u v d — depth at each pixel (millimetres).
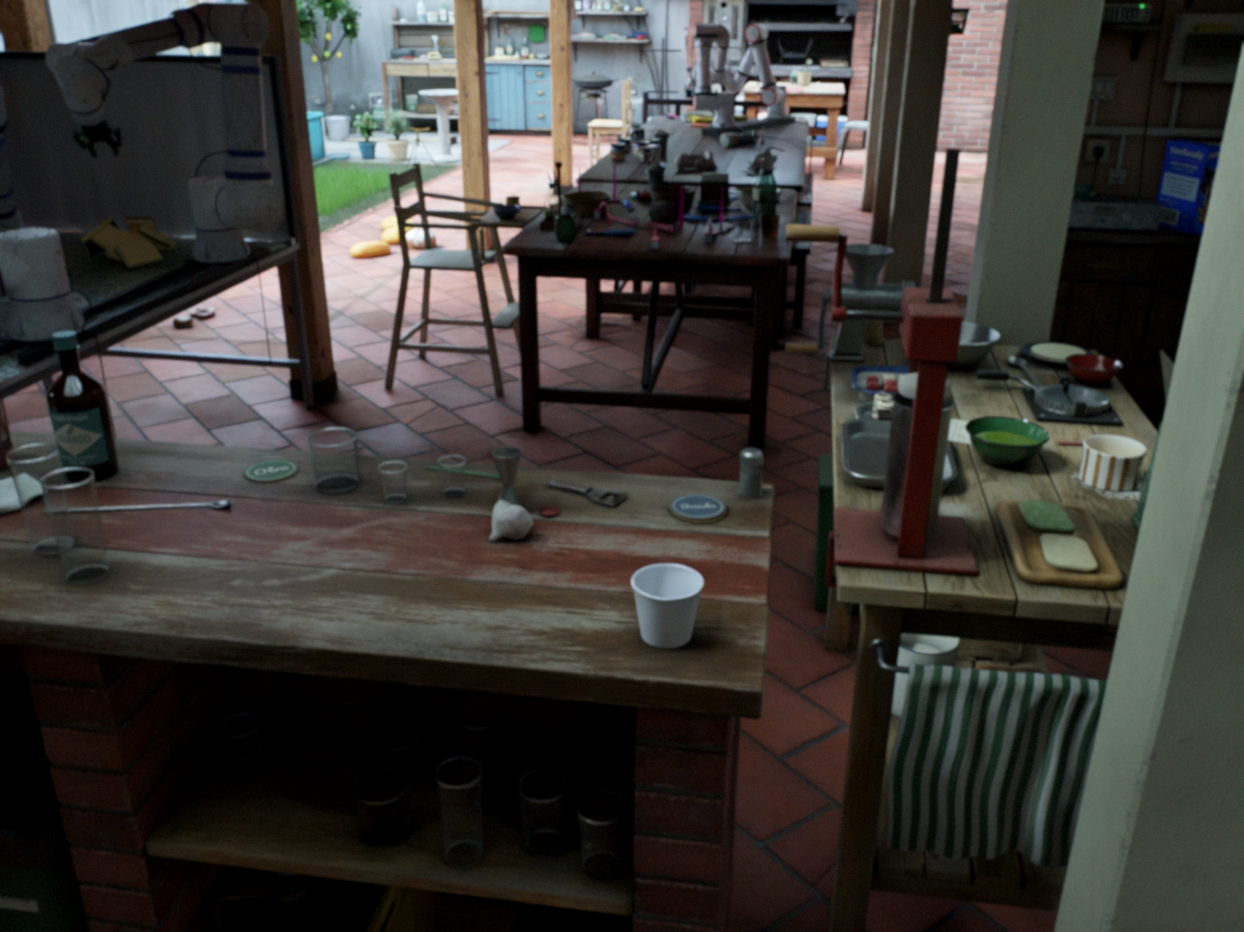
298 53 4390
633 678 1327
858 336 2625
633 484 1837
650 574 1415
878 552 1725
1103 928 1475
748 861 2317
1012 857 1971
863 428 2200
